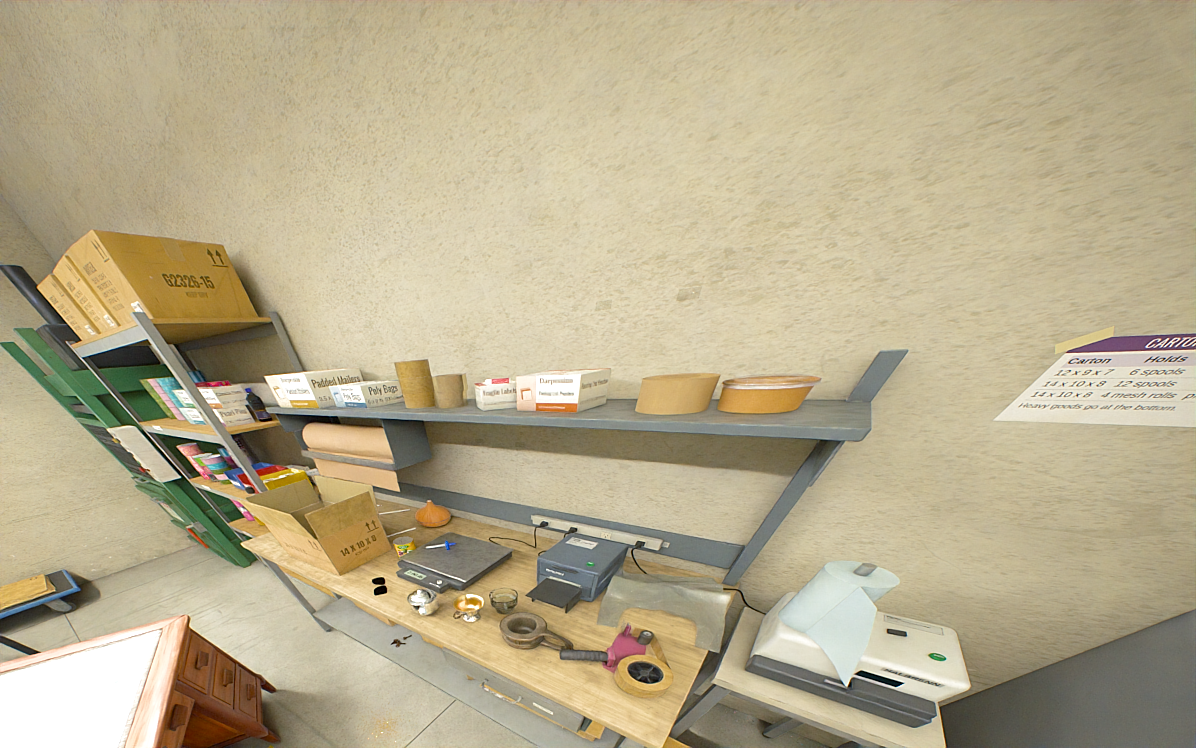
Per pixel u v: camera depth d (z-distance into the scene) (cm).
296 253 116.1
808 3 45.7
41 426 244.7
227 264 126.5
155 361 207.6
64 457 259.2
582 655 83.2
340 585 124.0
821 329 64.5
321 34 74.4
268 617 238.7
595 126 62.6
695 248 66.1
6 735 94.3
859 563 72.7
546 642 91.1
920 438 67.1
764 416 60.8
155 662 113.5
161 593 276.0
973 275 52.5
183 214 131.8
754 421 58.3
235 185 111.0
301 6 73.1
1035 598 74.0
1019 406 58.3
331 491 139.1
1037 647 79.7
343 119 82.8
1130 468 56.6
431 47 66.9
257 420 167.3
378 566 133.2
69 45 109.0
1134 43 38.0
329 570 131.6
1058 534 65.9
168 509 286.4
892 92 46.6
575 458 111.7
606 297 78.7
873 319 60.4
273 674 194.2
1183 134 39.6
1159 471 55.4
